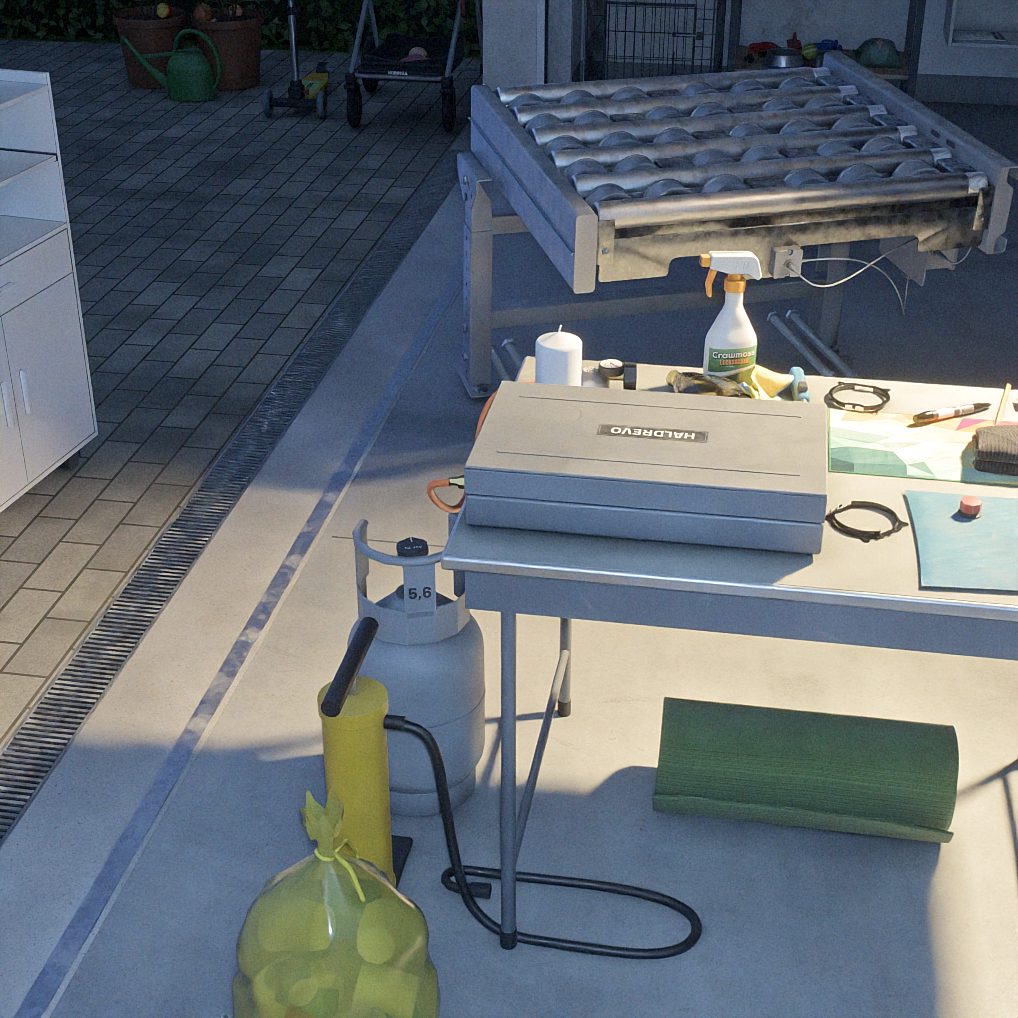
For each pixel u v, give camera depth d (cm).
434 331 457.7
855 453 231.3
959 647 199.7
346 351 444.6
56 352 359.9
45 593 330.1
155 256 514.6
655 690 299.2
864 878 253.3
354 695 230.6
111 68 747.8
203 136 642.5
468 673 255.9
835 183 333.0
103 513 360.8
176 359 439.5
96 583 333.6
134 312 470.9
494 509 208.6
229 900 248.8
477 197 391.4
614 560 204.2
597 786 273.9
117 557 343.2
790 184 339.6
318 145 630.8
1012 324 462.5
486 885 248.4
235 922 244.5
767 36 691.2
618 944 240.3
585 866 255.8
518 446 211.3
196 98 690.6
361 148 627.0
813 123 372.2
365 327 460.4
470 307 406.4
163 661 307.8
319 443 392.8
